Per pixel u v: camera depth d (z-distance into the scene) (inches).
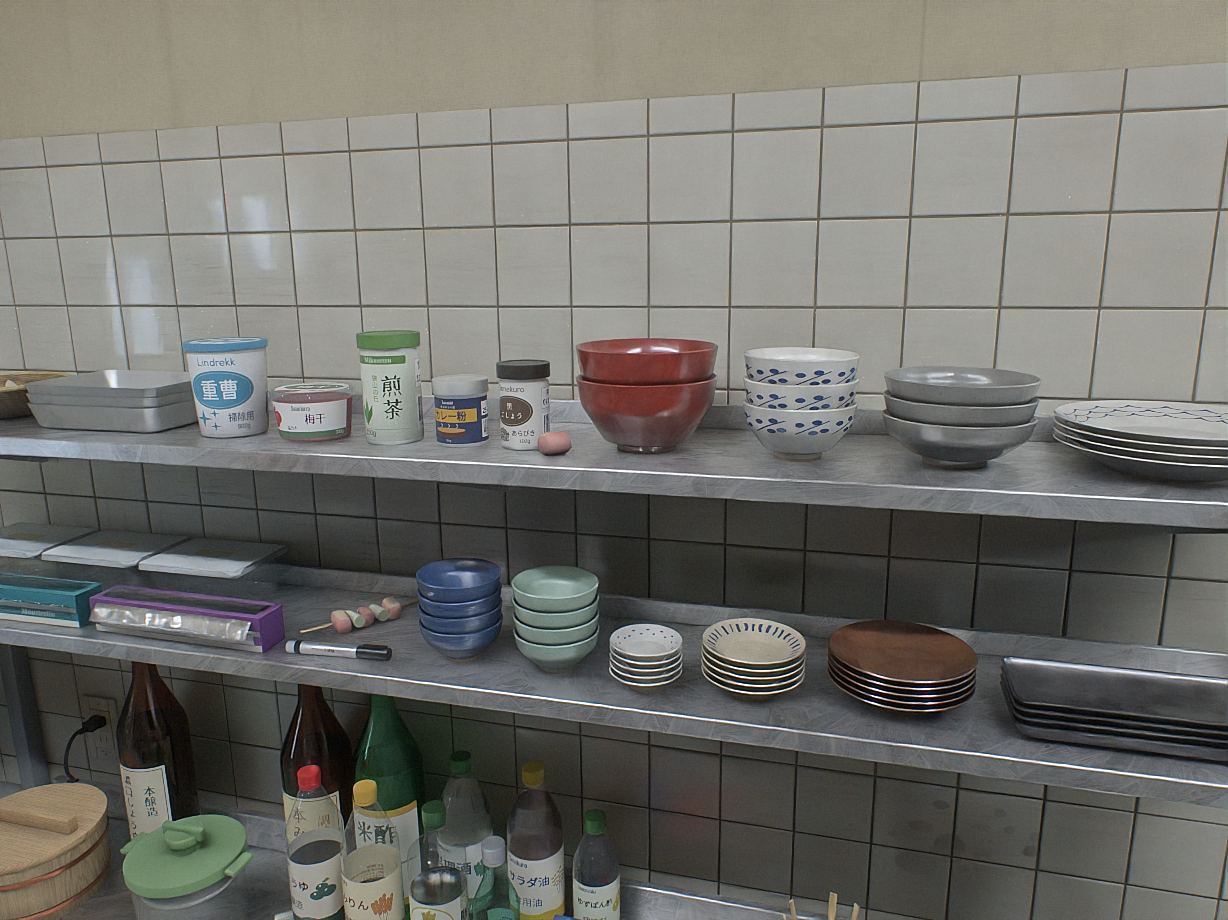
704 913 50.05
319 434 41.81
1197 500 30.29
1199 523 30.34
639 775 50.04
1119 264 37.94
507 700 39.63
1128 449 31.67
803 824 47.90
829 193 40.49
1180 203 36.84
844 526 43.70
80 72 49.89
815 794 47.32
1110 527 40.36
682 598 46.92
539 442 38.40
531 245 44.91
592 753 50.57
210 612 44.15
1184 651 40.16
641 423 36.77
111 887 54.85
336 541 52.17
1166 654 40.38
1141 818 42.88
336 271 48.25
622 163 42.75
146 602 45.56
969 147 38.52
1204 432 35.22
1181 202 36.82
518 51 42.93
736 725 36.81
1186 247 37.13
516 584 41.47
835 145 39.98
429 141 45.17
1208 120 35.94
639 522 46.63
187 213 50.01
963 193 38.98
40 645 46.90
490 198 44.96
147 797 54.39
